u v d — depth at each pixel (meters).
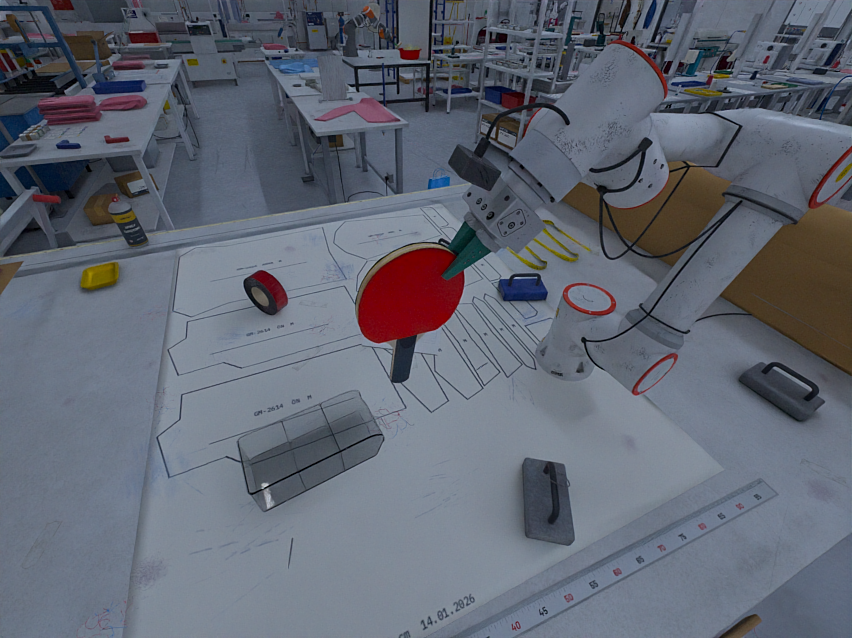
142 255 1.337
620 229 1.478
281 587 0.597
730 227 0.628
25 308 1.107
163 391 0.885
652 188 0.449
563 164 0.375
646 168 0.419
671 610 0.582
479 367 0.951
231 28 8.620
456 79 8.958
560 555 0.637
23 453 0.763
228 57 7.727
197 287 1.196
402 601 0.586
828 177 0.540
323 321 1.081
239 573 0.611
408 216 1.596
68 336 1.021
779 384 0.881
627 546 0.649
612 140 0.370
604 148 0.373
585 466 0.758
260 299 1.091
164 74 4.509
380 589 0.597
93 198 2.841
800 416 0.836
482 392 0.895
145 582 0.600
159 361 0.957
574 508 0.695
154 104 3.333
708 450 0.788
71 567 0.614
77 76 4.097
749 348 1.020
